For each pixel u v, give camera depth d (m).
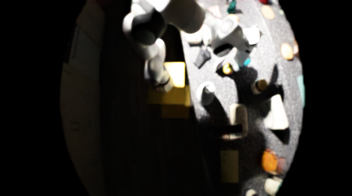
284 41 0.630
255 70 0.810
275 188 0.530
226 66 0.770
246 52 0.597
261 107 0.733
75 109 1.261
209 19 0.516
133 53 1.984
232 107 0.762
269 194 0.584
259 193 0.641
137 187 1.536
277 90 0.701
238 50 0.568
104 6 2.347
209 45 0.880
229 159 0.700
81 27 1.439
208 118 0.771
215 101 0.790
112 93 1.864
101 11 2.005
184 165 1.553
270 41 0.651
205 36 0.813
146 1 0.320
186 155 1.578
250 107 0.761
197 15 0.374
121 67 1.949
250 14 0.831
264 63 0.792
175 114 1.693
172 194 1.485
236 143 0.723
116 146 1.679
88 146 1.373
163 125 1.688
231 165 0.691
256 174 0.670
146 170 1.577
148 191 1.515
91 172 1.312
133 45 0.464
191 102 1.722
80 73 1.414
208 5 0.964
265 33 0.680
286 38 0.633
